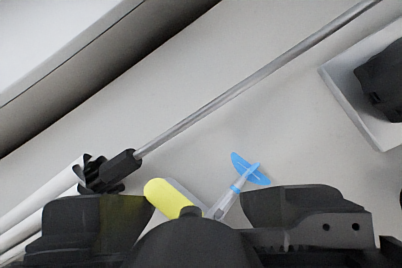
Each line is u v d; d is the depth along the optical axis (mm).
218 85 172
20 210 153
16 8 150
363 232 76
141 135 182
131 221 121
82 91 206
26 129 212
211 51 173
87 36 148
